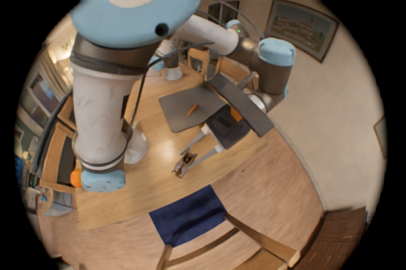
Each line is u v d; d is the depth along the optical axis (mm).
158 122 390
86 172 89
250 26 776
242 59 147
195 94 489
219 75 137
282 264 66
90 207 193
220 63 540
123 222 691
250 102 117
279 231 680
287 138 1256
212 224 427
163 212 446
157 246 622
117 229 633
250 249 617
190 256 229
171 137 356
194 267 529
